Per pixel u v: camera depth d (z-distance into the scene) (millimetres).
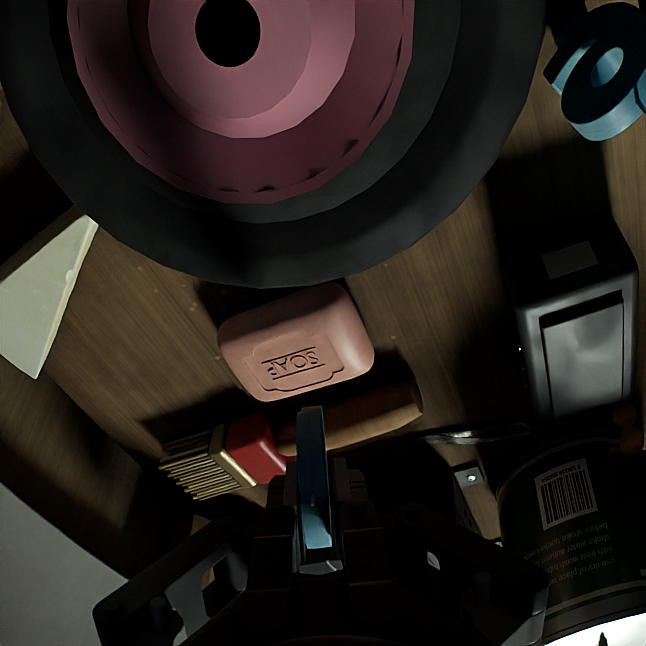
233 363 316
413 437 400
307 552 429
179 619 128
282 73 170
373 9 166
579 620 298
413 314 319
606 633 300
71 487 414
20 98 188
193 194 216
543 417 306
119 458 481
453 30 174
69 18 159
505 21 166
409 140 204
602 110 161
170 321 332
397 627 107
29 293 278
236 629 116
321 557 420
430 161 207
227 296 316
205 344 344
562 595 317
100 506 440
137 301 322
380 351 341
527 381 294
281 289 311
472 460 419
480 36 173
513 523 389
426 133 202
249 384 327
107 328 339
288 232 234
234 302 319
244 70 170
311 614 121
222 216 230
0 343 307
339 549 178
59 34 172
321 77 179
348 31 172
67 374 373
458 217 274
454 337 330
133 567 455
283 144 202
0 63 177
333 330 292
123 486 476
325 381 321
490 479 438
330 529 194
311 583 133
